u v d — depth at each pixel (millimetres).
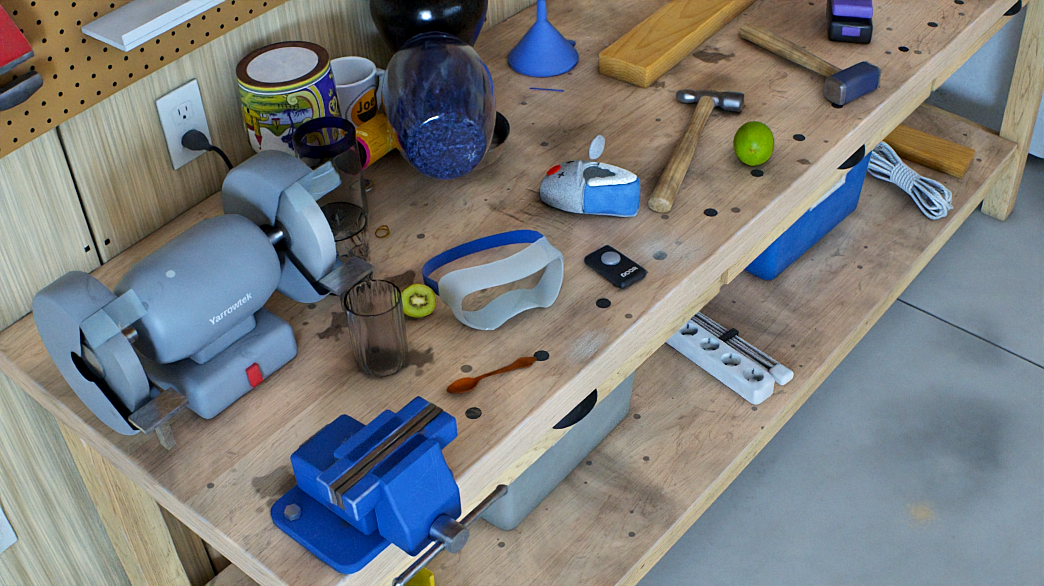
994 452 2435
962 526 2302
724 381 2274
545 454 2007
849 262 2523
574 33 1977
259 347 1377
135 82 1503
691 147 1674
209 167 1673
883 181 2730
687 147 1670
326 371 1417
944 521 2315
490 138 1539
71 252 1549
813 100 1792
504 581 1984
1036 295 2783
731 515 2364
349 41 1771
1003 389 2564
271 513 1248
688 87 1833
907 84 1827
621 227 1583
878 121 1793
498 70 1899
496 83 1869
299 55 1577
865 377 2617
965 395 2559
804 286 2474
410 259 1560
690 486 2106
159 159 1595
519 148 1732
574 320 1456
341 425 1252
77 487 1748
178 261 1287
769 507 2372
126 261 1597
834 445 2479
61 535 1764
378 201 1657
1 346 1488
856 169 2524
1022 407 2522
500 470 1346
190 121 1599
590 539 2036
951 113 2963
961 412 2523
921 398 2560
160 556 1802
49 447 1670
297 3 1655
